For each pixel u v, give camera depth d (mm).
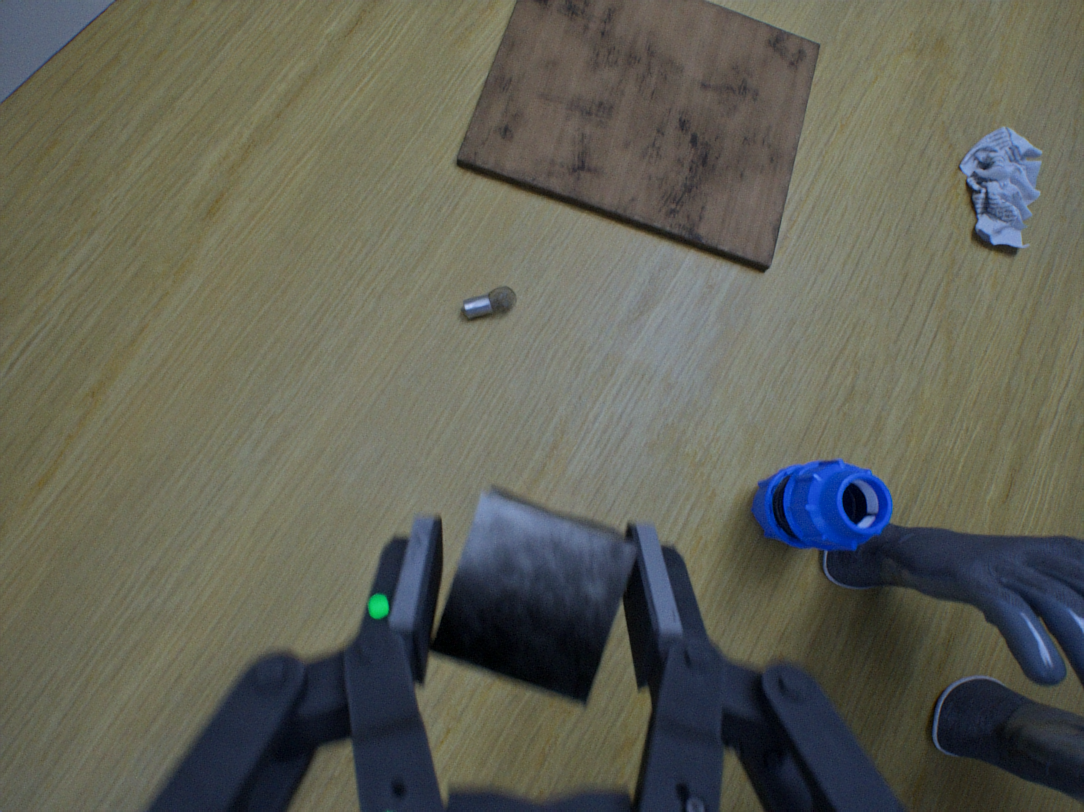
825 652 477
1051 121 610
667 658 118
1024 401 544
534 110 519
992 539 367
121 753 402
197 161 484
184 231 473
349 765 419
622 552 138
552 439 480
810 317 530
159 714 409
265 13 517
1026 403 544
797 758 105
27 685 402
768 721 113
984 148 572
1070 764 332
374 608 129
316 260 482
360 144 505
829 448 510
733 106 546
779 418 509
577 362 495
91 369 445
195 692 415
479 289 495
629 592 151
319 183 494
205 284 467
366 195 498
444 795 423
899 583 413
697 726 106
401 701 106
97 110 481
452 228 502
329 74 514
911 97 591
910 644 488
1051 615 290
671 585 142
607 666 454
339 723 114
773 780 117
